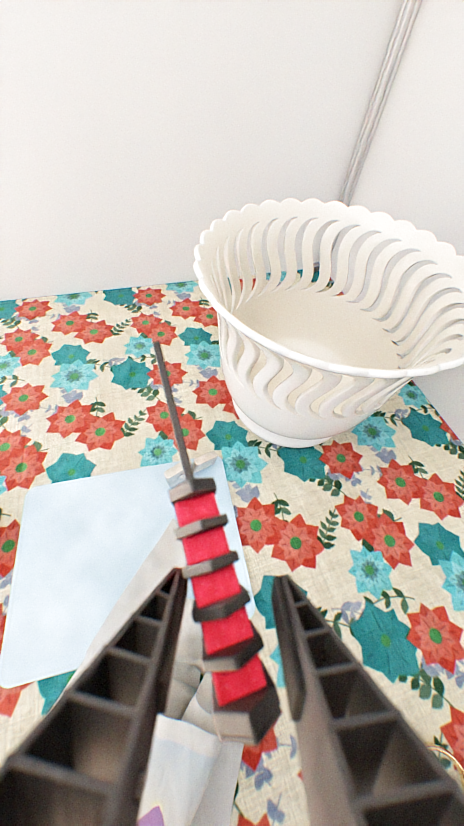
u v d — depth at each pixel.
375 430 0.500
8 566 0.354
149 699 0.052
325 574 0.373
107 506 0.396
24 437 0.448
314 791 0.051
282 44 0.426
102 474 0.424
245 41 0.414
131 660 0.057
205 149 0.501
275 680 0.314
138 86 0.420
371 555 0.390
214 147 0.502
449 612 0.360
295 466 0.453
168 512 0.398
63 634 0.319
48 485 0.406
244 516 0.406
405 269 0.382
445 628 0.350
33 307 0.609
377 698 0.055
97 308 0.622
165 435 0.466
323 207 0.394
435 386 0.525
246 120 0.485
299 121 0.506
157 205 0.549
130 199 0.530
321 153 0.555
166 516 0.395
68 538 0.371
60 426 0.462
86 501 0.398
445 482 0.456
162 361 0.109
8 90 0.391
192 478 0.086
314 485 0.438
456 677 0.326
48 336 0.567
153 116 0.450
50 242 0.550
